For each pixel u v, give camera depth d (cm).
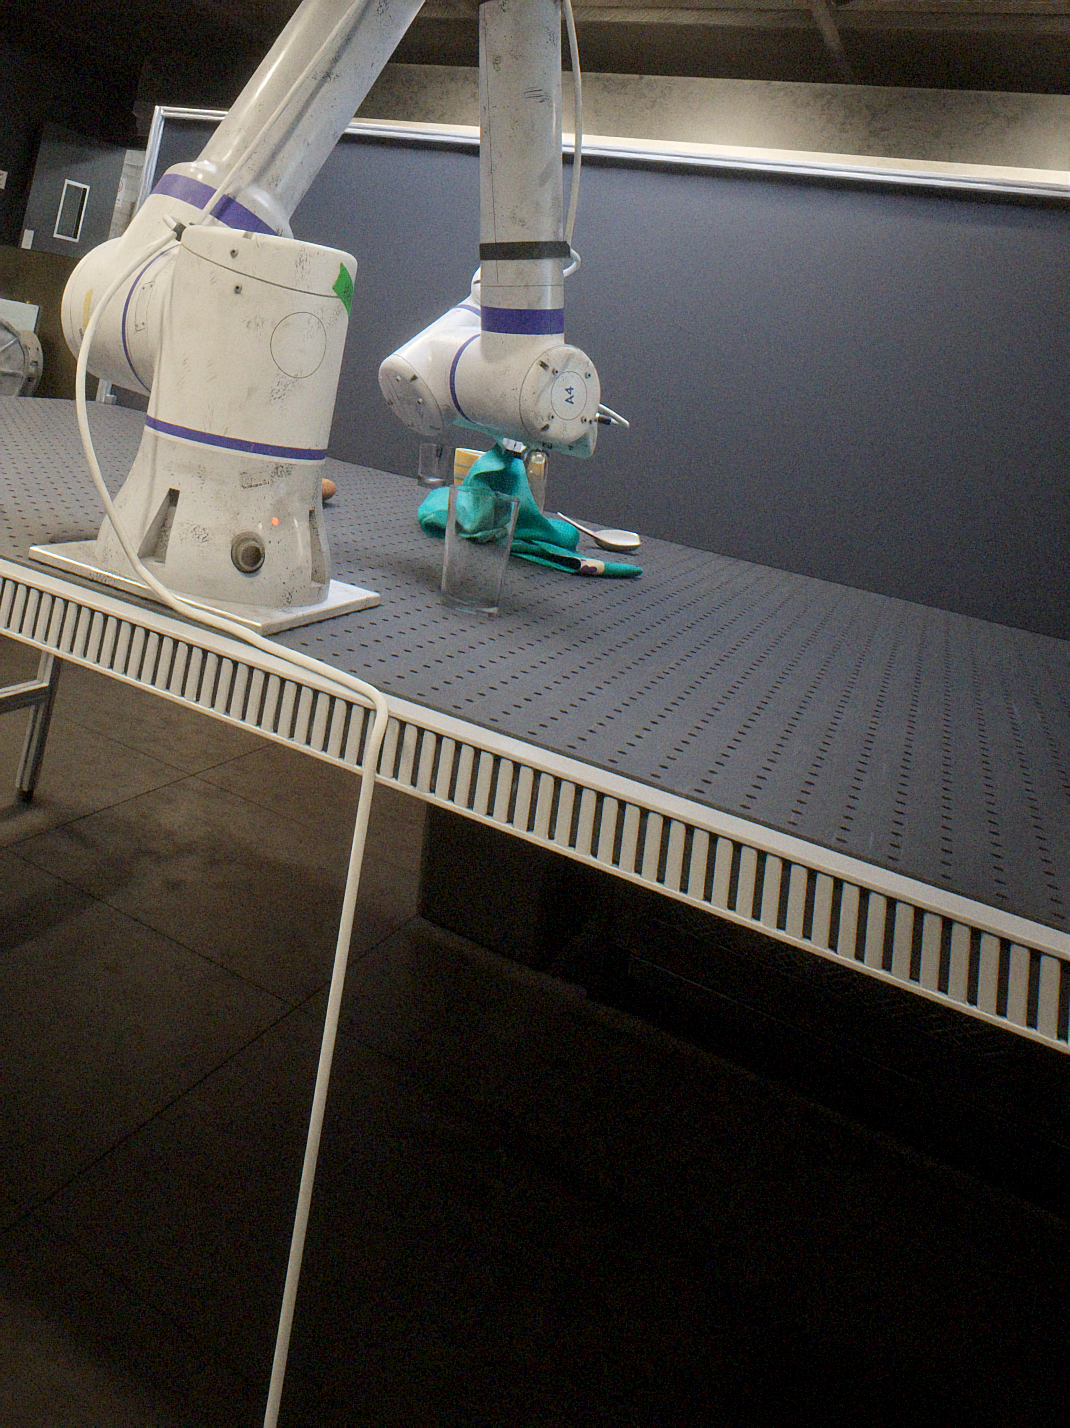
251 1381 115.4
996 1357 136.6
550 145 125.4
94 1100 151.0
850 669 116.8
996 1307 144.6
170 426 98.7
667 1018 197.2
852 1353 133.1
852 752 86.6
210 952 190.9
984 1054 172.5
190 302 100.9
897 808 75.4
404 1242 136.9
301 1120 154.6
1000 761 92.1
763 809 70.4
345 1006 182.8
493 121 126.7
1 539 103.7
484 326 126.3
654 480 196.1
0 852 210.8
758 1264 144.2
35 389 362.9
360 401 223.9
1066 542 168.4
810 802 73.3
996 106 509.9
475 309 138.5
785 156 547.6
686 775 74.0
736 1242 147.3
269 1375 116.4
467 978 197.8
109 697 302.1
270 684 81.4
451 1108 162.9
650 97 586.6
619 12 499.6
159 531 96.9
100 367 119.7
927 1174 168.3
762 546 186.3
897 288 186.1
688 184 205.0
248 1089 158.8
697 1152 163.5
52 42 854.9
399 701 79.2
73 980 176.2
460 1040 179.5
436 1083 167.8
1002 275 179.8
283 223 121.8
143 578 91.9
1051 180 492.7
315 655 85.4
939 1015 176.1
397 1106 161.1
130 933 192.1
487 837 213.2
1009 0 407.4
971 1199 164.6
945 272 183.5
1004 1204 164.9
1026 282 178.1
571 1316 130.8
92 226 875.0
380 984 190.9
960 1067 172.9
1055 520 169.6
